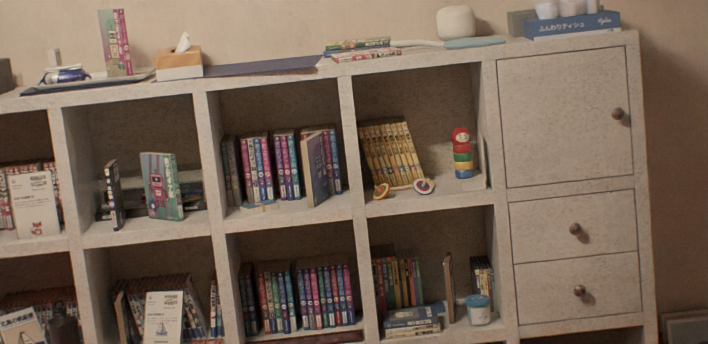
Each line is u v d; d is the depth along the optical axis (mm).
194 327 3345
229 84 3037
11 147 3350
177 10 3305
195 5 3304
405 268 3338
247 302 3322
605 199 3126
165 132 3354
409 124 3370
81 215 3133
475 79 3243
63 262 3416
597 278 3166
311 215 3109
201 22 3313
